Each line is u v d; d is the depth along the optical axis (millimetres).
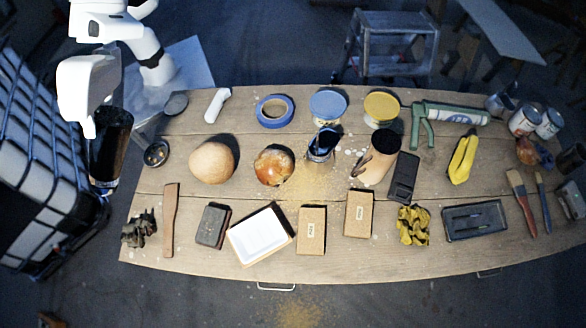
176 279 1224
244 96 769
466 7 1450
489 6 1509
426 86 1265
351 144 669
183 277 1231
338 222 566
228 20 2475
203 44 2265
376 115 640
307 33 2267
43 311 1004
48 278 1141
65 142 1243
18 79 885
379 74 1209
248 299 1180
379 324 1095
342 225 562
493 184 593
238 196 605
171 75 916
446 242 527
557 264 1112
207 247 542
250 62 2071
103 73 284
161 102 860
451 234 533
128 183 1527
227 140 687
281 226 517
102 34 211
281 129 700
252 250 515
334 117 641
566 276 1054
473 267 491
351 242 542
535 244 497
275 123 679
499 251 502
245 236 530
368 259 521
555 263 1119
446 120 681
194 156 550
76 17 207
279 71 1995
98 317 1065
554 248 481
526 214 530
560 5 1598
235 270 516
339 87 776
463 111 657
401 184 590
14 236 765
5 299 952
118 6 239
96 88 259
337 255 529
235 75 1995
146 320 1094
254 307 1160
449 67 1855
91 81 243
